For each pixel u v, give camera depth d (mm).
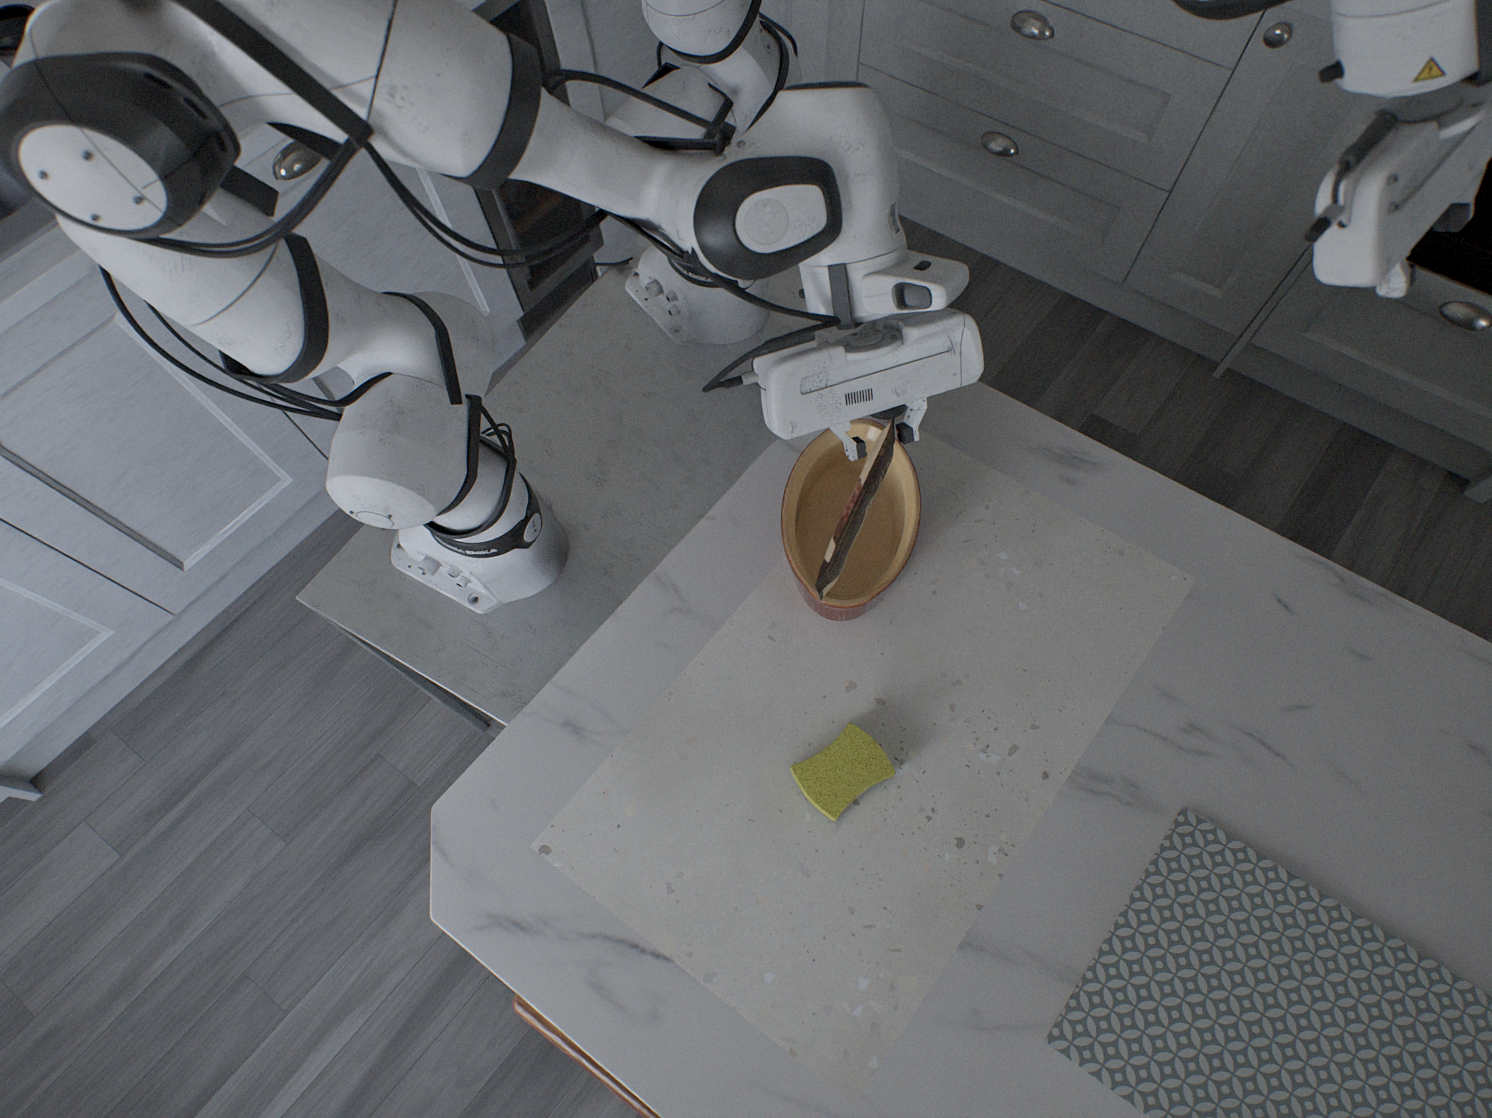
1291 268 1890
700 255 661
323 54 500
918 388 787
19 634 1582
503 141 571
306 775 1837
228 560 1866
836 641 975
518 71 560
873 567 1004
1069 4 1716
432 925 1703
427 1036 1620
